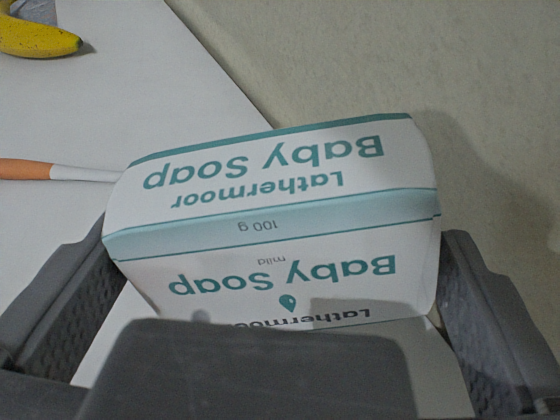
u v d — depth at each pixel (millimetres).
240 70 320
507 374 81
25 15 400
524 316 97
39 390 58
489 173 142
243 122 284
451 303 119
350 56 188
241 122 284
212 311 134
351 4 171
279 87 270
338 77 204
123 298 205
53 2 414
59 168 248
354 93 198
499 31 114
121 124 284
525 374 79
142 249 112
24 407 55
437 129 157
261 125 282
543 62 105
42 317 90
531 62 108
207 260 115
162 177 120
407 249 110
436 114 154
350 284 122
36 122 288
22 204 241
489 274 111
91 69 328
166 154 128
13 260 217
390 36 158
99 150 269
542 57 104
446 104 147
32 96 308
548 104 109
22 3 421
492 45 118
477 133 140
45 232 229
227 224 105
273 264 116
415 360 185
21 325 86
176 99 300
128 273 122
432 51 142
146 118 287
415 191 96
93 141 274
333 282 121
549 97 108
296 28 220
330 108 224
